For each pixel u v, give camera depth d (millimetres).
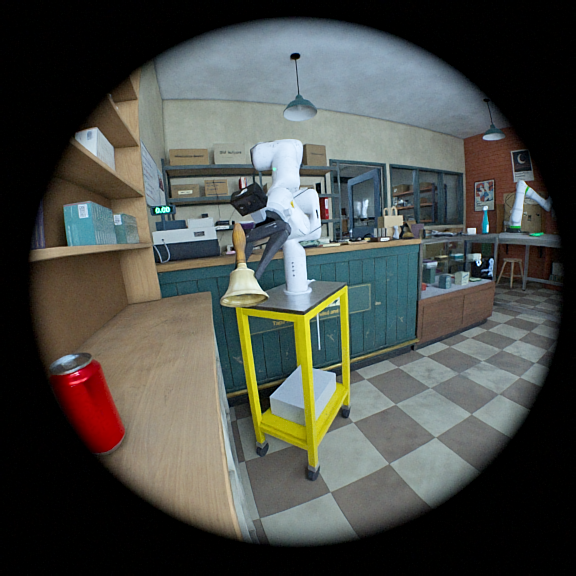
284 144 690
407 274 1699
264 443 1045
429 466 901
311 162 2962
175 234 1276
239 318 912
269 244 454
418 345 1916
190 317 748
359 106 3182
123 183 701
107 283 794
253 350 1370
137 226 949
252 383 967
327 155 3391
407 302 1747
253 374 971
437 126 3833
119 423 253
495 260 2102
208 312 789
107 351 521
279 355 1435
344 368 1205
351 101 3036
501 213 3880
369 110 3307
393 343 1754
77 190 616
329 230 3605
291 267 951
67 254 349
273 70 2276
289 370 1479
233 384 1362
